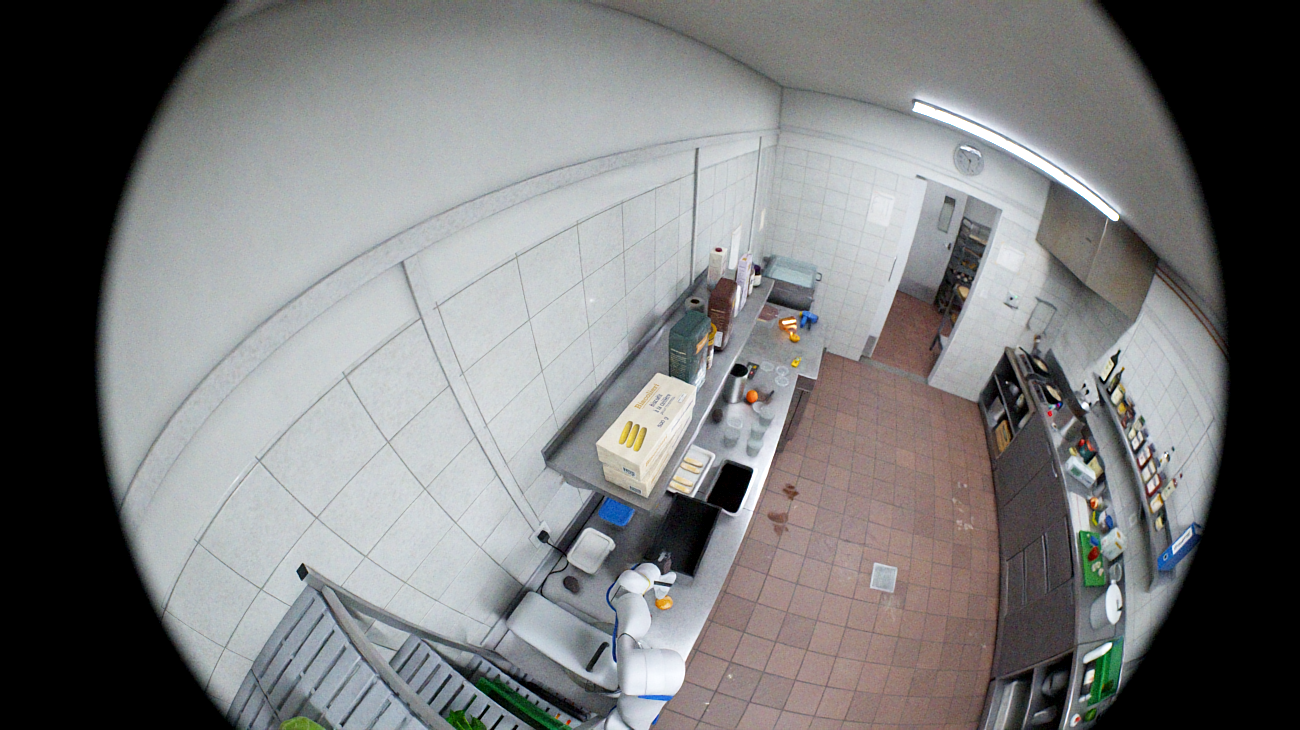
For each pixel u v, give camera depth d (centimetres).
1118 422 89.3
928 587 168.1
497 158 53.7
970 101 73.1
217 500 17.3
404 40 26.6
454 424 64.2
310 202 27.0
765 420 177.9
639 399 97.3
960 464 244.4
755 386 196.9
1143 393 76.0
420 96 34.7
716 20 66.9
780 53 101.5
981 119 92.9
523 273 71.1
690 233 149.9
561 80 57.7
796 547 207.7
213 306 17.0
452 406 62.7
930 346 372.2
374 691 22.3
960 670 111.0
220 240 15.8
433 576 63.4
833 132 239.6
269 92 13.4
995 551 173.1
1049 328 213.4
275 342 26.5
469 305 60.4
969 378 294.6
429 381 56.1
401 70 29.4
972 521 199.5
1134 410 76.7
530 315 77.4
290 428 31.2
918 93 101.6
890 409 301.0
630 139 87.8
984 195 198.5
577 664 62.5
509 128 52.9
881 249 279.3
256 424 25.4
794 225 307.5
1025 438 188.3
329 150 26.3
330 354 36.5
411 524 56.5
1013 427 214.7
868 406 304.9
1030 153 93.7
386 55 25.8
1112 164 28.4
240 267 19.9
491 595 86.9
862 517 220.0
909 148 214.6
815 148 255.7
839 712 115.4
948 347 293.0
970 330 269.9
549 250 76.2
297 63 14.6
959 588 160.1
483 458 74.6
